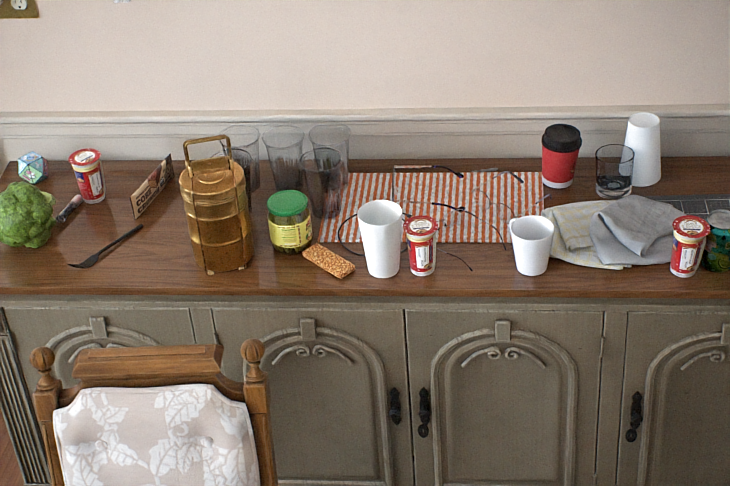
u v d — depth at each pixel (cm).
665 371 269.2
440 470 293.3
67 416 211.9
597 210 268.8
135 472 213.2
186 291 264.2
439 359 272.7
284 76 289.7
